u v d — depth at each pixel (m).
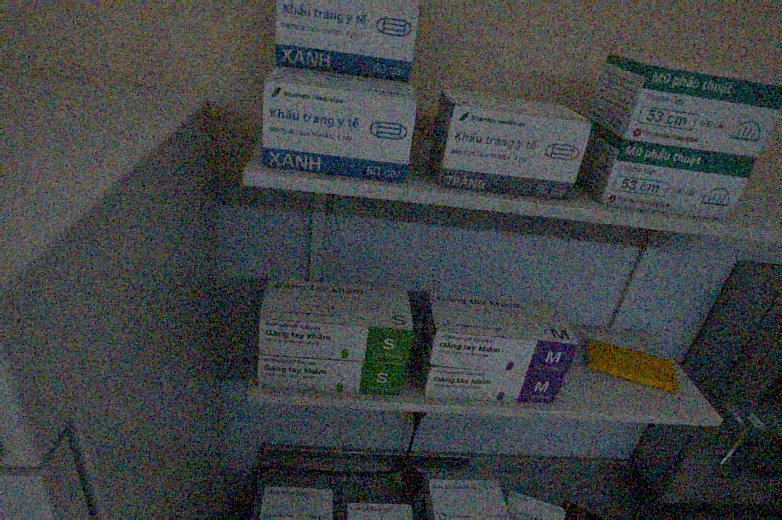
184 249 0.734
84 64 0.805
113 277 0.492
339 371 0.830
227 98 0.847
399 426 1.275
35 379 0.368
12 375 0.340
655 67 0.617
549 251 1.039
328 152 0.647
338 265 1.025
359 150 0.647
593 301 1.112
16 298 0.337
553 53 0.842
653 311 1.137
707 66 0.868
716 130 0.663
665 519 1.299
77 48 0.792
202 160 0.792
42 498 0.396
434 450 1.330
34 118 0.605
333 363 0.821
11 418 0.355
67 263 0.401
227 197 0.936
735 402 1.097
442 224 0.993
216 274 0.966
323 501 1.108
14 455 0.375
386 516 1.150
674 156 0.679
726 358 1.092
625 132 0.659
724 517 1.328
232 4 0.775
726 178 0.700
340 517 1.183
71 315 0.414
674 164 0.685
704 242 1.051
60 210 0.417
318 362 0.818
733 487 1.259
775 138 0.943
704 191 0.708
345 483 1.264
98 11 0.768
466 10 0.801
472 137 0.649
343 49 0.687
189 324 0.795
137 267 0.554
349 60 0.694
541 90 0.873
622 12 0.815
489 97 0.700
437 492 1.156
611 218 0.698
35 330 0.363
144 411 0.613
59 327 0.397
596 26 0.824
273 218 0.963
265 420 1.235
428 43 0.823
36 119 0.603
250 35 0.800
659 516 1.304
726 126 0.662
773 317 0.984
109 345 0.495
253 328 1.092
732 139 0.672
